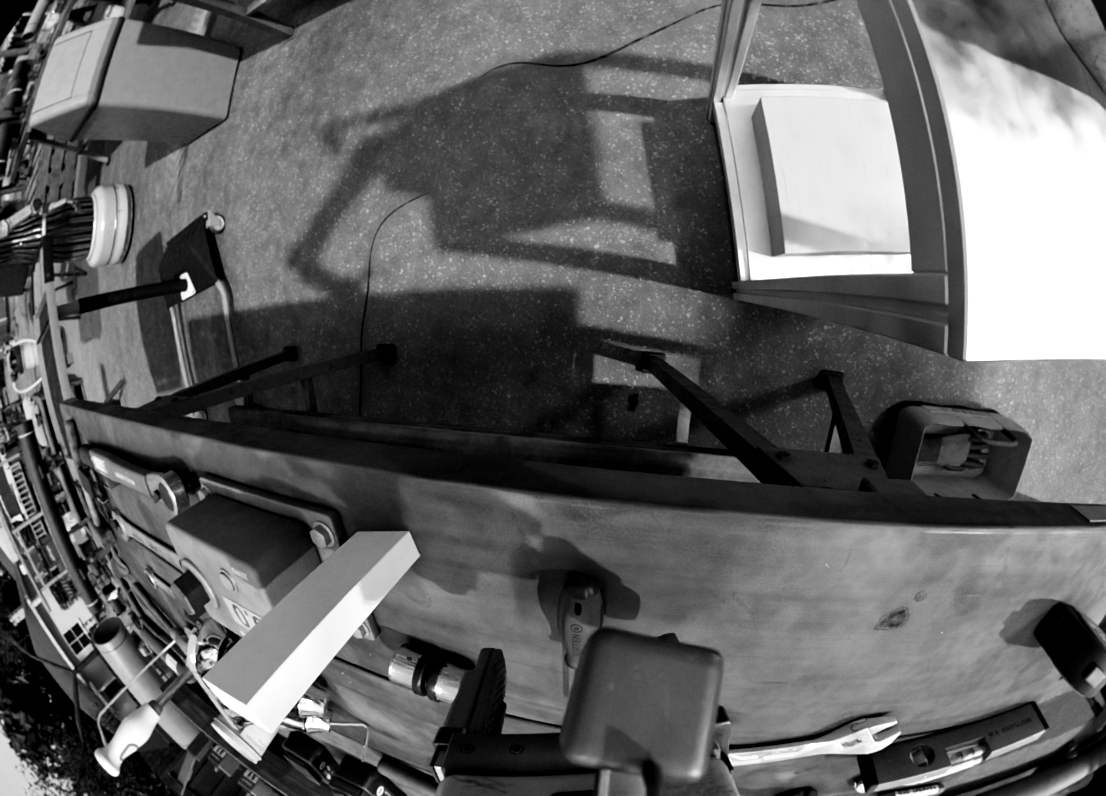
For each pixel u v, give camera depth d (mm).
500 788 96
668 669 60
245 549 209
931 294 157
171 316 1099
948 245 134
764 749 274
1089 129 74
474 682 167
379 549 228
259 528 233
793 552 208
